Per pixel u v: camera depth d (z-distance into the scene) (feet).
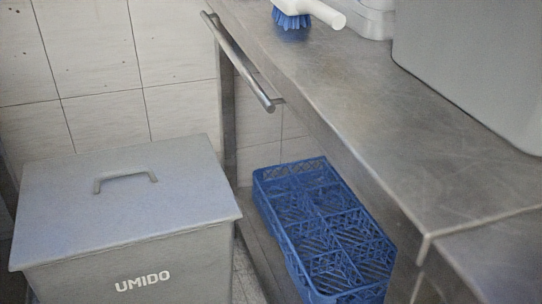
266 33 2.361
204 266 3.041
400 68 2.016
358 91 1.830
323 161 4.691
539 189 1.329
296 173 4.653
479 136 1.561
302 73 1.966
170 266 2.924
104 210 2.833
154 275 2.923
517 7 1.338
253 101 4.265
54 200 2.906
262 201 4.238
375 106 1.729
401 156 1.458
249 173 4.776
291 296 3.604
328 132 1.632
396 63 2.037
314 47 2.210
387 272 3.817
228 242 2.977
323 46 2.222
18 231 2.677
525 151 1.458
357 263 3.831
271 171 4.517
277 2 2.422
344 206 4.382
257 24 2.472
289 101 1.964
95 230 2.690
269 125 4.494
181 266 2.961
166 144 3.447
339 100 1.766
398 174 1.379
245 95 4.196
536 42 1.306
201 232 2.826
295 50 2.178
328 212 4.313
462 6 1.551
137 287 2.940
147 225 2.727
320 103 1.745
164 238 2.710
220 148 4.458
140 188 3.012
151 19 3.510
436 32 1.714
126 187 3.020
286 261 3.792
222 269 3.128
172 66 3.788
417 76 1.901
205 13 3.237
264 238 4.116
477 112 1.609
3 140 3.677
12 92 3.478
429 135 1.563
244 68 2.481
